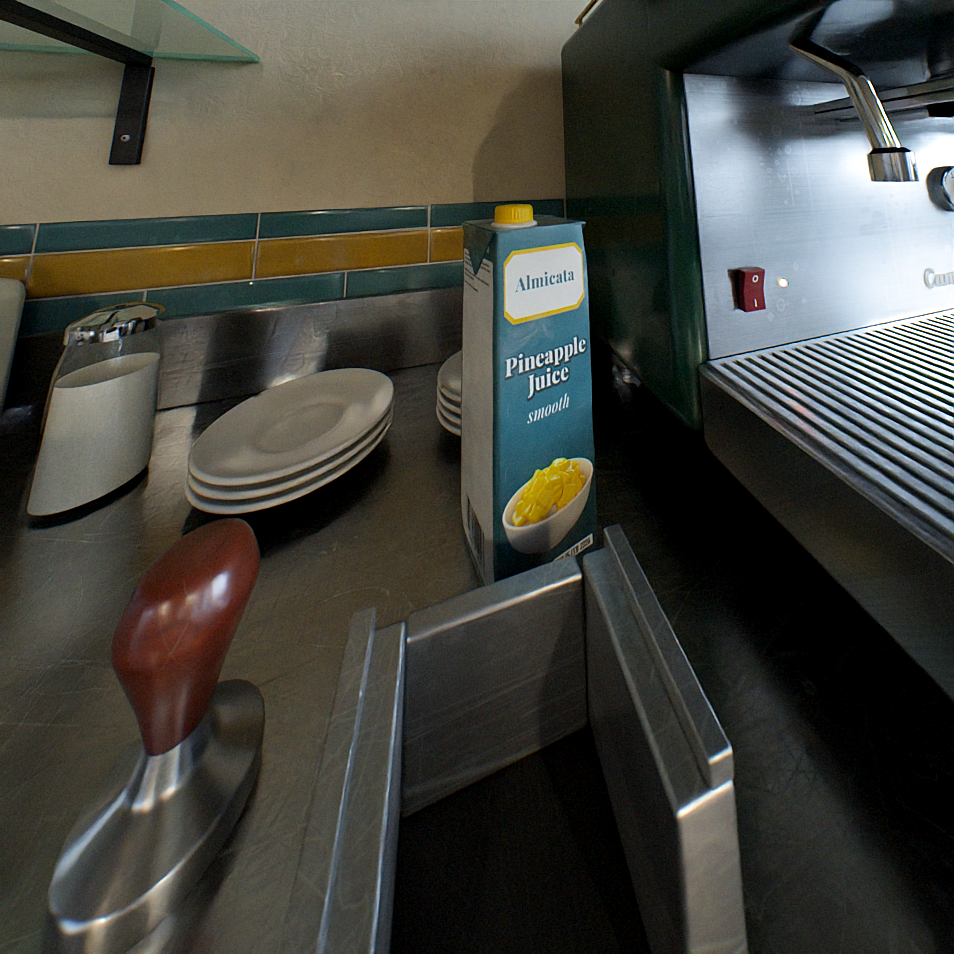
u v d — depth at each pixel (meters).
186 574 0.136
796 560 0.214
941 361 0.248
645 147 0.306
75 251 0.391
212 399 0.390
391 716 0.113
